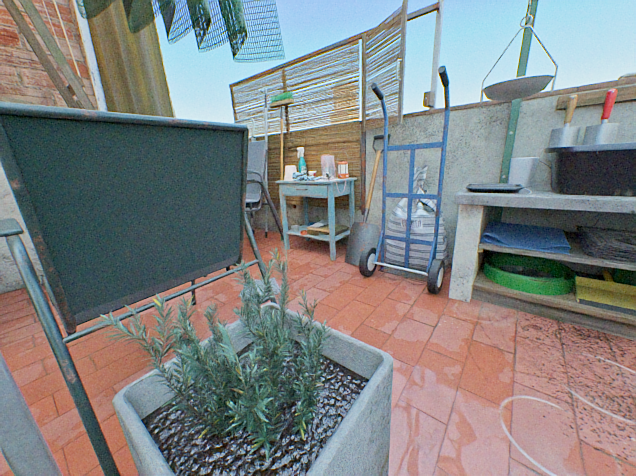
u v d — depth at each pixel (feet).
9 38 5.304
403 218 5.284
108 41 4.928
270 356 1.357
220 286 5.463
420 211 5.166
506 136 4.684
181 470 1.228
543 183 4.609
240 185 2.697
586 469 2.058
